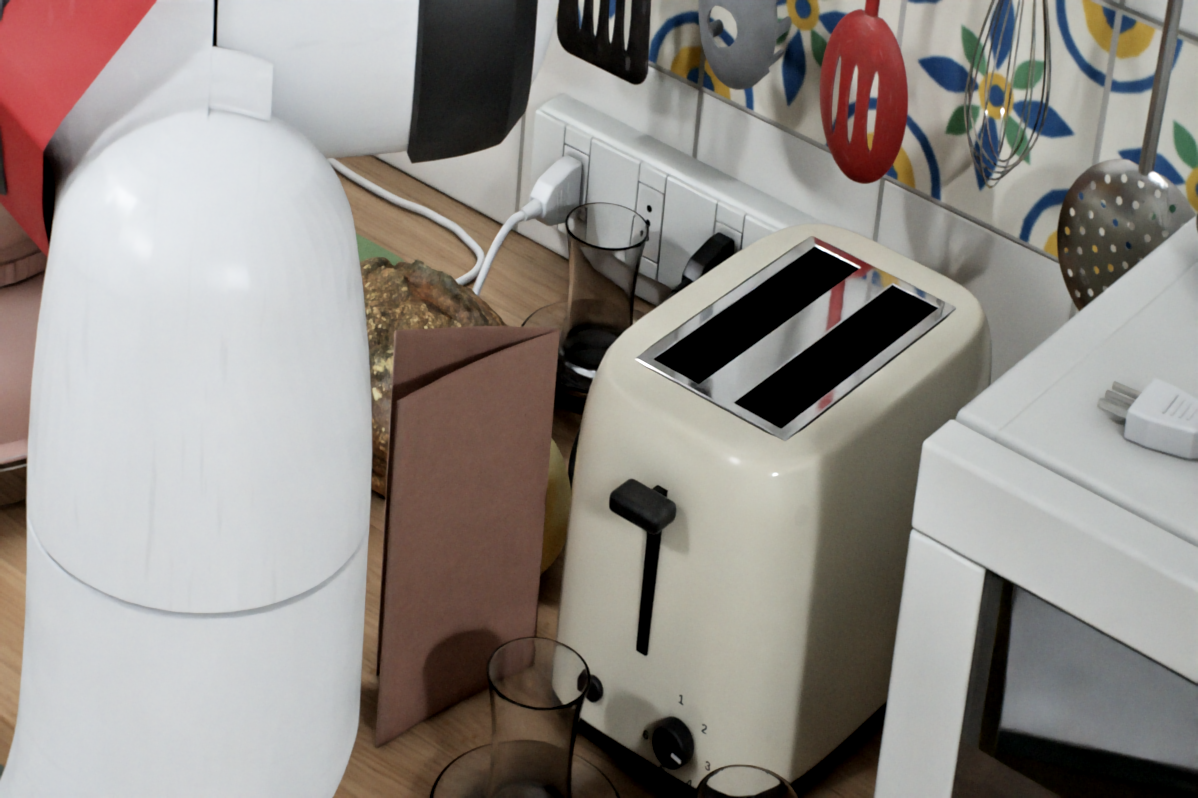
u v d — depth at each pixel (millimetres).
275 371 885
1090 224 1795
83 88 895
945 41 1901
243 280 874
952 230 1942
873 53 1855
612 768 1710
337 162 2228
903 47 1922
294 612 919
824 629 1659
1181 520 1437
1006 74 1880
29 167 909
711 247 2005
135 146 891
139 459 887
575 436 1979
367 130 946
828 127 1896
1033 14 1811
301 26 917
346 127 943
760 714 1651
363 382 923
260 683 923
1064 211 1811
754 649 1632
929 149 1933
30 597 943
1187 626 1408
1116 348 1559
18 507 1850
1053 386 1522
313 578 920
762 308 1757
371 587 1823
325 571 923
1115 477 1461
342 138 948
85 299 883
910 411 1674
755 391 1658
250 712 926
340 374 906
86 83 895
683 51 2035
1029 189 1894
